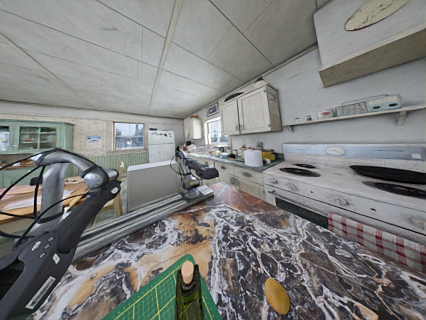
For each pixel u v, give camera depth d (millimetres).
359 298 236
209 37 878
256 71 1345
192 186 651
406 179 524
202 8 684
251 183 984
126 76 1342
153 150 2595
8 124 1699
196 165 549
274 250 344
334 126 904
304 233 400
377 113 664
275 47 1000
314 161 960
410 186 500
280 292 231
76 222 246
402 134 671
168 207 550
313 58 1004
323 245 353
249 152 987
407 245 358
